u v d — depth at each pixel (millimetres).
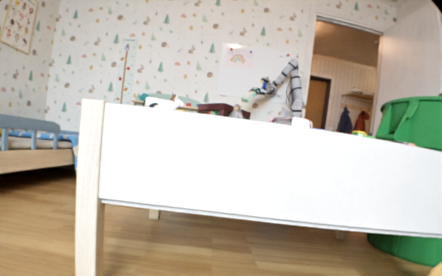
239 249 1021
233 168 520
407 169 529
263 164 520
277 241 1176
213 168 519
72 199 1444
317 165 523
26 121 1342
